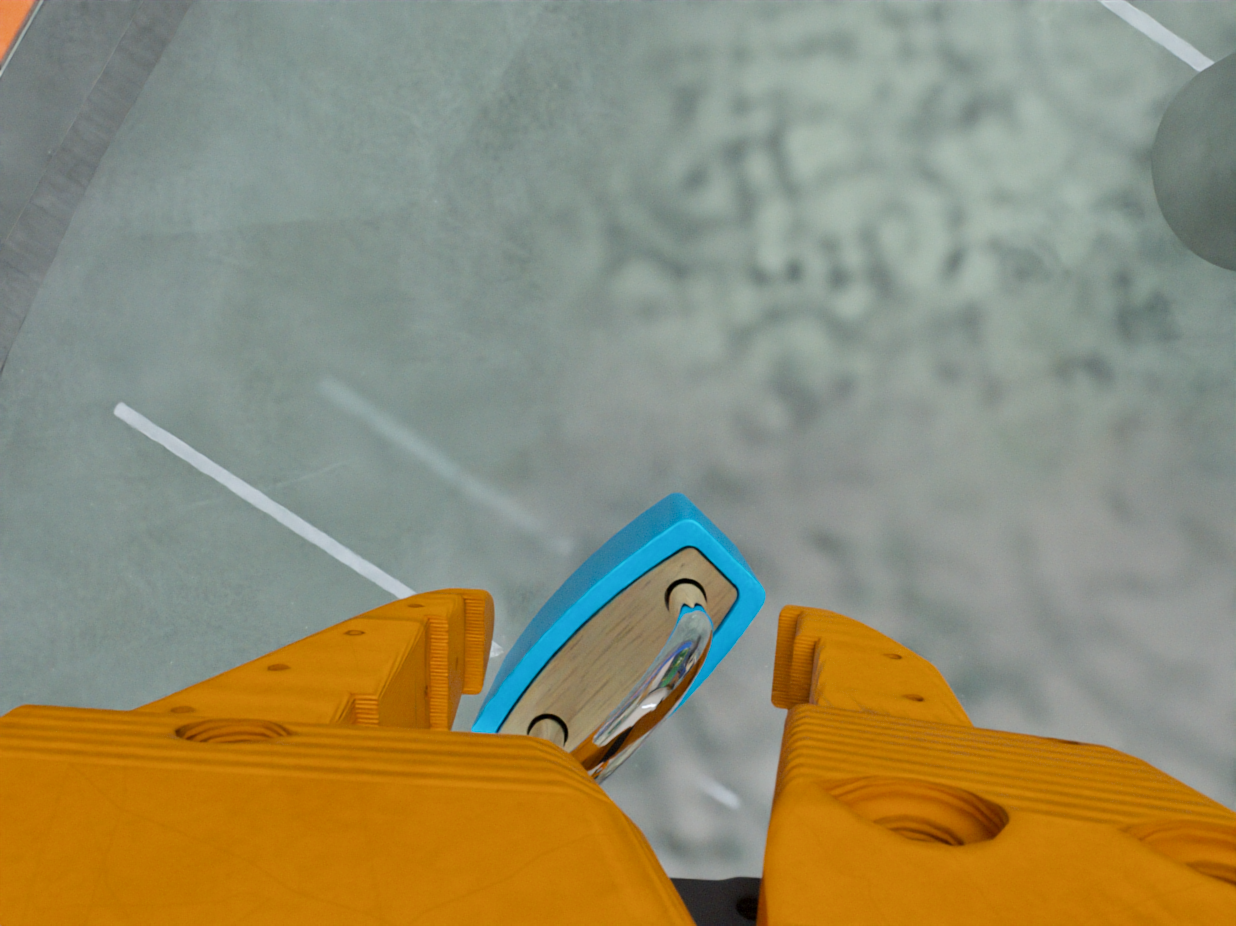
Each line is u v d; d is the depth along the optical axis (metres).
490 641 0.107
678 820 0.135
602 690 0.105
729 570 0.103
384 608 0.091
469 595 0.100
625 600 0.104
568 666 0.105
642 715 0.080
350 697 0.070
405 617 0.088
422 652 0.086
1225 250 0.120
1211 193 0.114
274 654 0.077
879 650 0.087
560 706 0.105
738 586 0.103
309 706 0.066
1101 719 0.132
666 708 0.081
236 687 0.069
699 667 0.084
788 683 0.102
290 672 0.073
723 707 0.133
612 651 0.104
